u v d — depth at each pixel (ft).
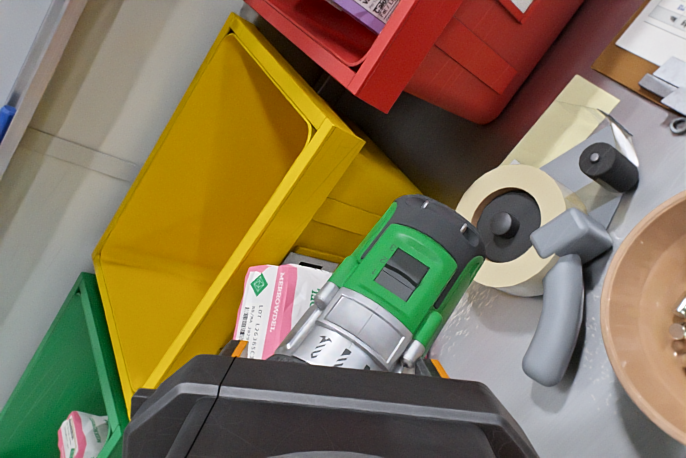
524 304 1.995
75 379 3.192
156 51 2.561
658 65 1.870
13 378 3.246
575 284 1.769
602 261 1.849
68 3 2.082
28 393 3.130
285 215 1.933
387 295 0.854
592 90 2.019
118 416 2.302
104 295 2.664
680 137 1.783
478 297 2.127
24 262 2.874
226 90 2.602
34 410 3.203
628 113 1.912
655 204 1.783
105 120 2.640
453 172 2.354
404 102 2.655
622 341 1.559
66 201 2.783
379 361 0.801
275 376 0.588
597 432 1.737
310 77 2.951
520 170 1.928
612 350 1.535
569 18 2.133
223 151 2.762
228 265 2.013
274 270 1.848
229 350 0.773
